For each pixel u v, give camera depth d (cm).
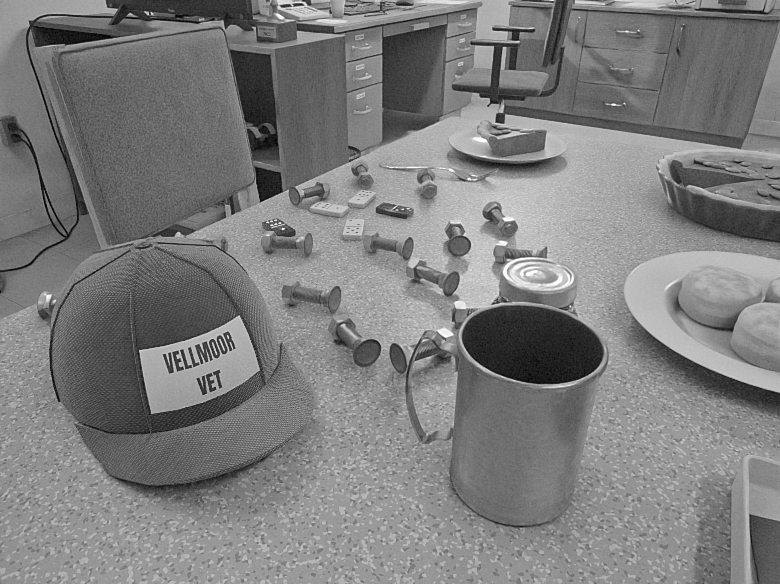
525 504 36.6
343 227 77.1
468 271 67.0
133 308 41.4
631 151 105.6
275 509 38.8
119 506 39.0
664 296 58.8
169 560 35.6
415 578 34.7
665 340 51.2
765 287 61.6
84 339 42.0
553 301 43.6
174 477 38.2
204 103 124.6
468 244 69.1
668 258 64.5
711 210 74.9
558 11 272.4
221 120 129.6
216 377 43.2
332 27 265.4
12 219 247.6
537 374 41.3
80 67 99.9
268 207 82.8
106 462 41.6
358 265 68.1
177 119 118.8
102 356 41.5
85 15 238.1
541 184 91.0
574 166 98.4
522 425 33.5
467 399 35.5
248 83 226.1
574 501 39.5
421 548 36.4
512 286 44.3
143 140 112.0
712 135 365.4
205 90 124.3
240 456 38.5
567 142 110.2
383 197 86.2
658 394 48.9
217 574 34.9
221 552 36.1
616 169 97.2
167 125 116.8
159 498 39.6
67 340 42.8
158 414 42.4
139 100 110.0
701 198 75.2
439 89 370.9
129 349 41.1
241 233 75.4
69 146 103.8
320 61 190.2
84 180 106.1
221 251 50.4
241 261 68.8
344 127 210.3
